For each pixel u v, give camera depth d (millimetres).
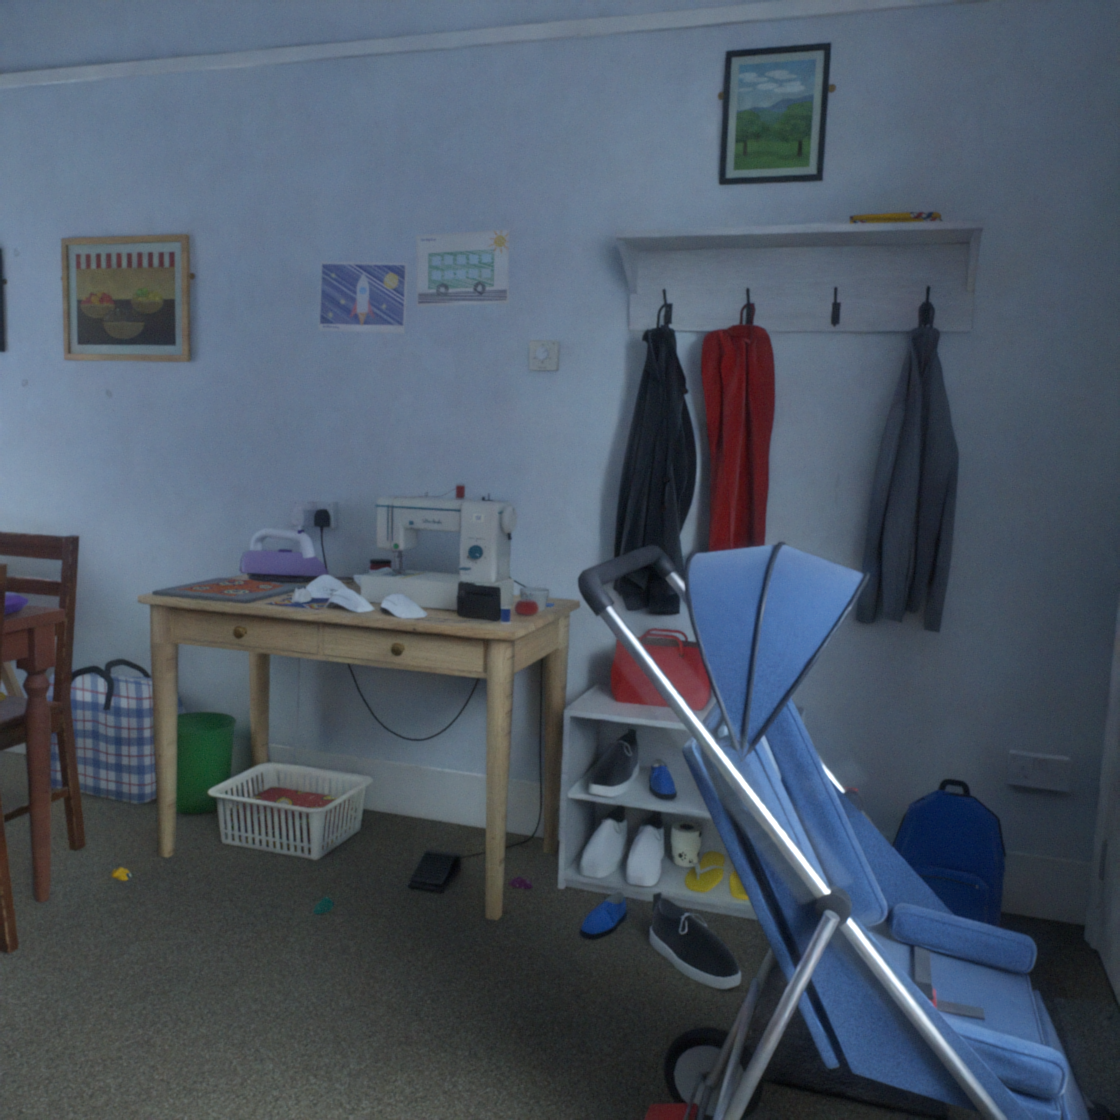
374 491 3227
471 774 3210
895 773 2823
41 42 3435
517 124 2959
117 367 3479
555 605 2891
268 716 3341
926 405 2611
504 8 2935
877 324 2696
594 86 2879
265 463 3339
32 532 3667
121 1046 2035
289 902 2673
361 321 3178
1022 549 2663
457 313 3078
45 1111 1837
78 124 3424
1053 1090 1263
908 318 2671
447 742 3241
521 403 3045
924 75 2616
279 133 3197
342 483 3259
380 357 3172
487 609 2610
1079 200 2538
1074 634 2646
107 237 3414
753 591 1362
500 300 3030
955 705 2755
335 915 2611
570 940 2524
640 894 2759
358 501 3248
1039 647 2675
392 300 3138
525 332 3018
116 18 3335
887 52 2637
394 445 3188
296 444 3296
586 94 2888
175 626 2834
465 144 3014
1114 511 2587
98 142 3407
